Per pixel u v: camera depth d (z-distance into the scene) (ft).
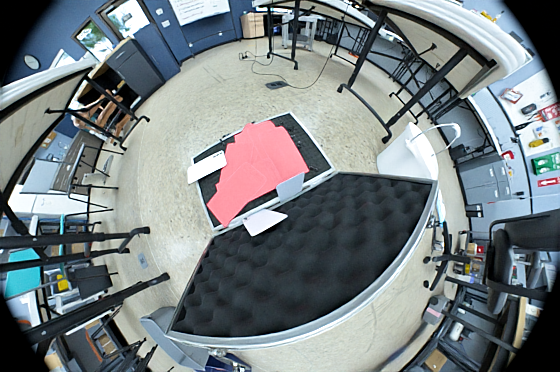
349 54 3.521
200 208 1.229
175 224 1.172
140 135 1.680
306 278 0.300
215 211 1.026
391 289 0.822
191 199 1.253
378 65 3.302
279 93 1.661
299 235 0.532
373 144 1.431
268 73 1.906
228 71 2.064
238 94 1.685
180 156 1.401
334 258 0.306
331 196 0.728
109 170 1.484
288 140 1.176
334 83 1.848
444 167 1.425
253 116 1.519
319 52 2.803
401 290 0.758
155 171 1.362
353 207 0.542
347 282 0.210
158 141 1.525
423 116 2.175
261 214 0.904
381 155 1.250
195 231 1.163
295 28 0.833
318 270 0.326
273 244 0.580
